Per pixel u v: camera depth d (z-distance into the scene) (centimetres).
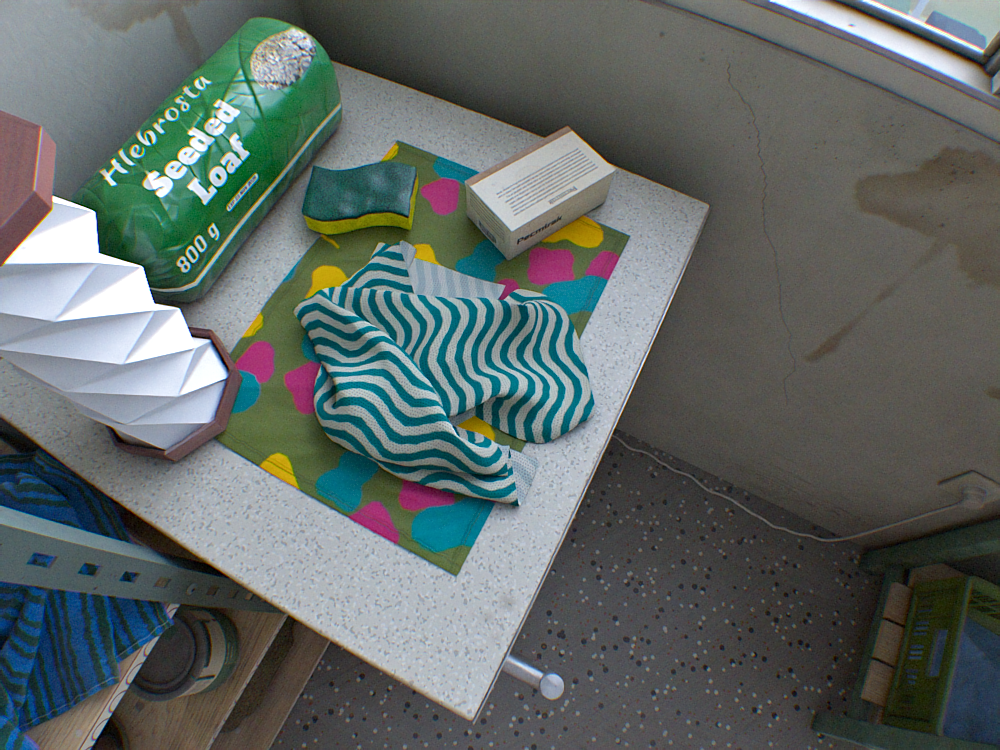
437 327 50.4
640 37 55.4
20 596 46.7
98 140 55.4
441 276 56.3
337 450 49.2
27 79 45.7
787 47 49.8
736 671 118.3
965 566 112.7
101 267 33.2
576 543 129.1
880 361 76.8
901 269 62.7
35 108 47.6
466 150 63.4
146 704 72.9
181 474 48.2
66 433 49.3
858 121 51.4
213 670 68.7
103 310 34.5
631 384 52.7
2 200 25.8
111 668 44.6
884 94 48.2
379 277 54.5
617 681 117.4
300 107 54.9
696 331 92.4
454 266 57.0
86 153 54.8
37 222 26.8
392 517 47.1
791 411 97.9
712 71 54.8
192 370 46.2
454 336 50.0
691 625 122.2
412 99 66.6
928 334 68.3
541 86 66.5
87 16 47.9
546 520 47.4
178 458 48.0
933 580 111.0
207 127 48.5
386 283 54.5
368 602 44.5
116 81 54.1
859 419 90.1
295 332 53.8
